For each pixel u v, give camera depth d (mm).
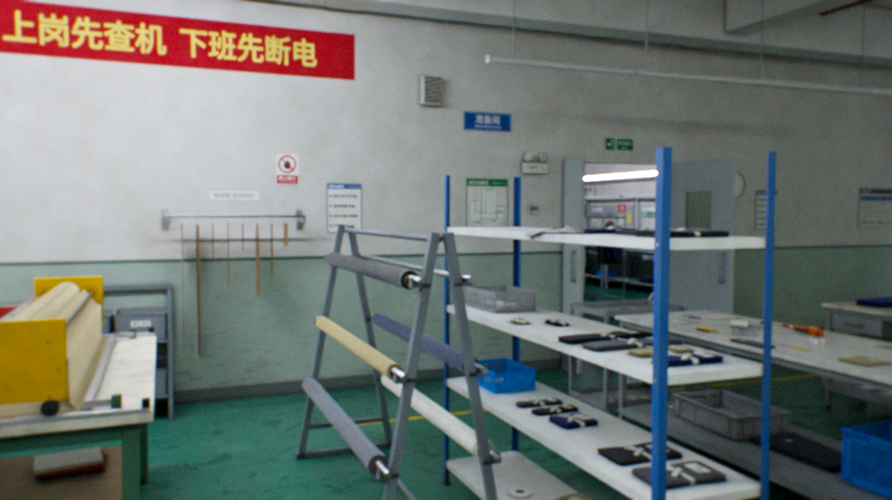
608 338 2945
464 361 3105
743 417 4313
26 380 2459
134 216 5657
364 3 5728
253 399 5985
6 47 5290
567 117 7073
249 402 5892
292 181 6098
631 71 5176
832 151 8407
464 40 6628
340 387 6334
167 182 5735
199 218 5837
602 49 7186
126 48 5581
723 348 4133
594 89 7173
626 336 2983
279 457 4579
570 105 7079
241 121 5924
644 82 7391
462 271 6727
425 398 3985
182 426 5239
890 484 3468
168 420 5390
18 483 3521
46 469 3564
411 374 2993
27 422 2466
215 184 5871
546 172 6951
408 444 4835
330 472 4317
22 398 2457
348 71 6235
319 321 4376
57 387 2494
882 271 8802
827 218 8427
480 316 3646
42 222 5426
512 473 3928
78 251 5524
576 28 6489
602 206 16024
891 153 8765
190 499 3919
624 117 7320
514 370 4065
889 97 8706
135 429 2652
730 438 4366
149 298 5725
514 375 3805
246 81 5925
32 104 5368
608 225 12061
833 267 8499
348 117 6256
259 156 5990
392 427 5214
